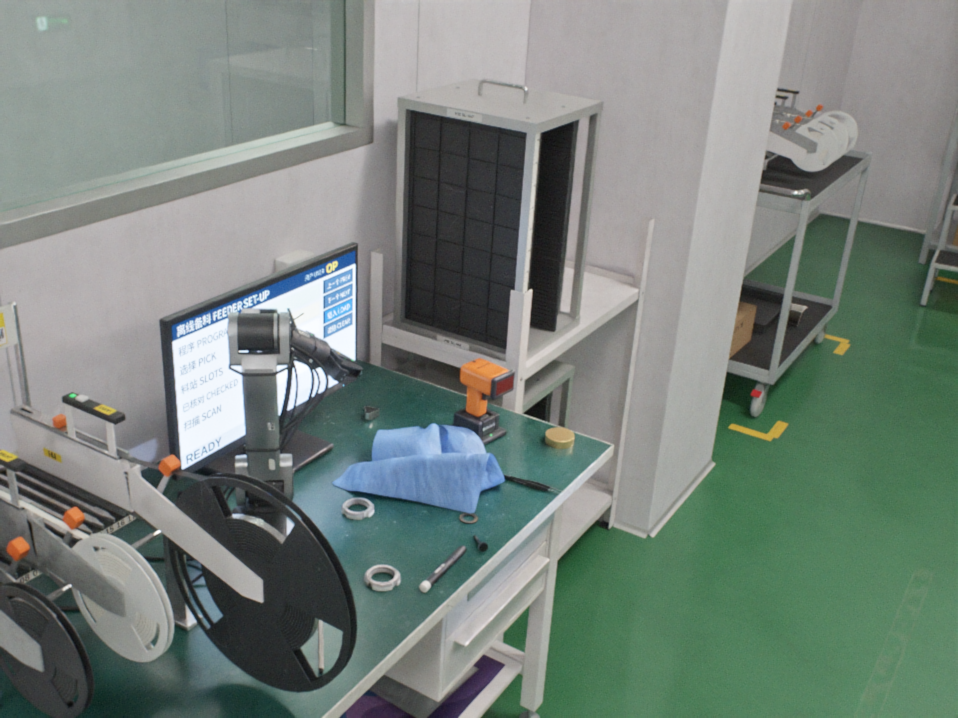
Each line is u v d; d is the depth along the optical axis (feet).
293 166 7.234
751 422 13.020
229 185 6.754
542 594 7.651
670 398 10.063
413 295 8.353
